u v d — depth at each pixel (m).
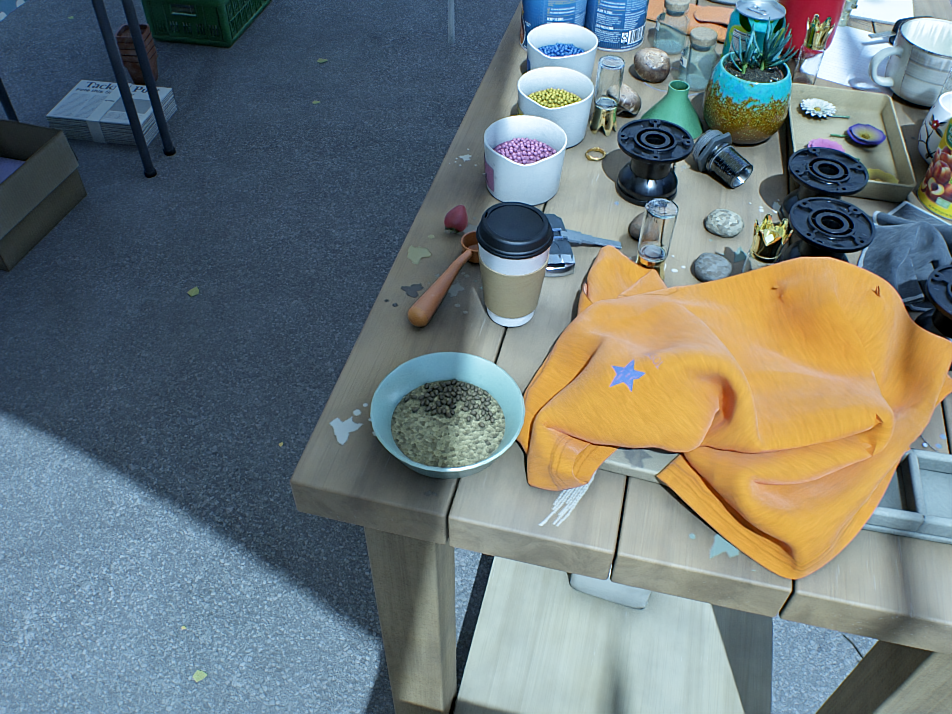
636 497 0.653
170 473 1.628
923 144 0.949
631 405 0.631
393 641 0.951
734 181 0.932
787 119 1.002
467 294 0.809
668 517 0.641
